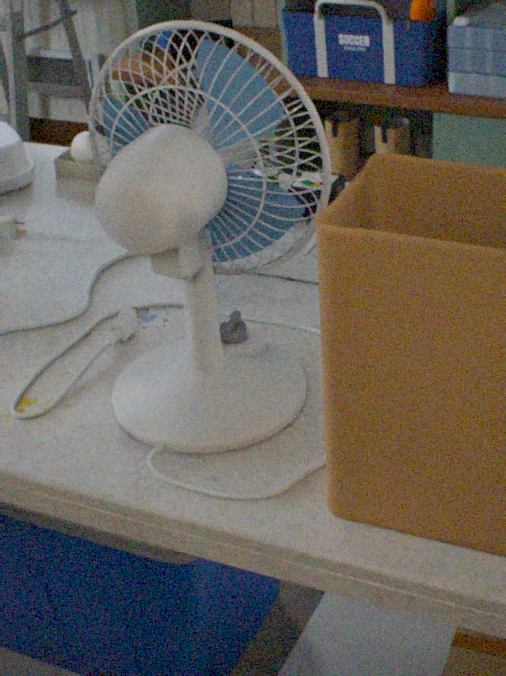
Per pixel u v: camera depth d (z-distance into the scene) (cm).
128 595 168.9
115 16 358.8
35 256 156.8
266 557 106.2
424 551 102.3
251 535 105.9
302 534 105.4
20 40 327.0
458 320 90.6
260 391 121.0
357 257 91.8
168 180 102.0
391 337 94.3
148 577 164.0
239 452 116.6
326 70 292.3
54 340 137.6
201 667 174.2
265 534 105.7
